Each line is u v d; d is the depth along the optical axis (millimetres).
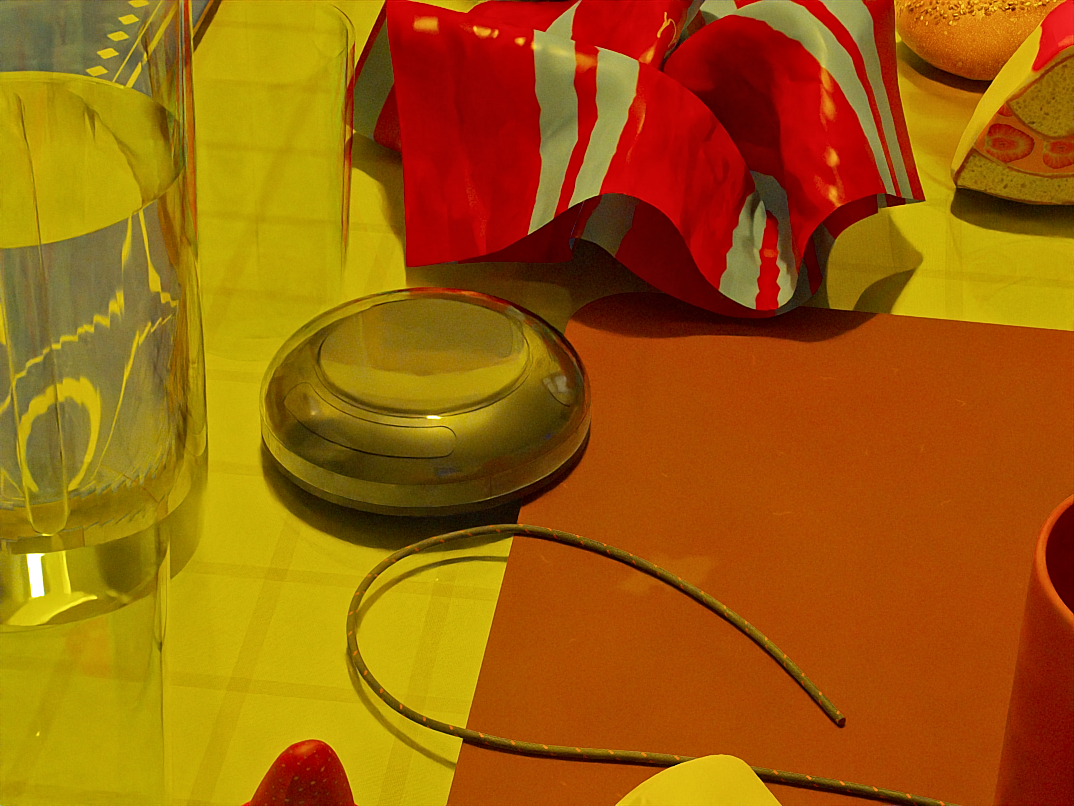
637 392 837
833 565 765
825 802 683
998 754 699
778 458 809
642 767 693
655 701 714
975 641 738
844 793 686
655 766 693
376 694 717
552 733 703
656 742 701
